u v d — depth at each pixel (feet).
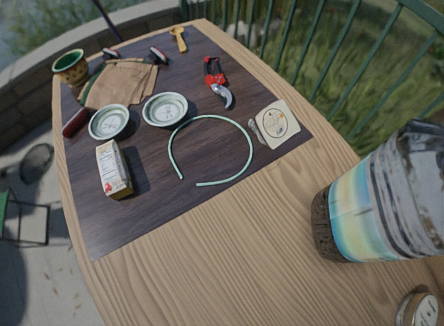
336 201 0.762
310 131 1.327
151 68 1.536
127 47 1.769
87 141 1.219
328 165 1.207
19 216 3.266
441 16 0.707
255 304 0.833
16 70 3.135
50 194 3.647
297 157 1.224
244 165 1.178
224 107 1.383
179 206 1.050
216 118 1.334
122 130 1.190
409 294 0.780
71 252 3.134
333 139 1.307
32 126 4.381
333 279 0.883
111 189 0.941
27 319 2.271
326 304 0.821
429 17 0.797
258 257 0.945
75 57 1.442
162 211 1.032
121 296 0.812
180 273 0.894
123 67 1.475
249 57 1.705
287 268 0.918
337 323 0.765
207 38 1.844
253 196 1.097
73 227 0.953
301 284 0.878
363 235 0.572
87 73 1.517
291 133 1.288
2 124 3.566
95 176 1.104
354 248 0.629
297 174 1.169
